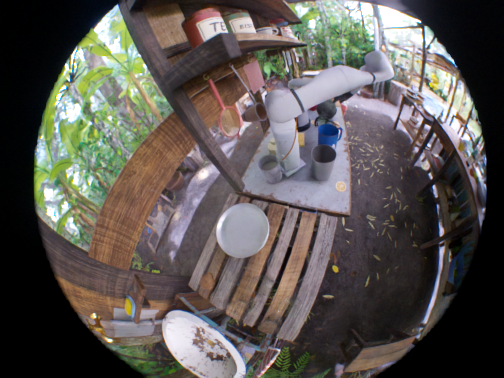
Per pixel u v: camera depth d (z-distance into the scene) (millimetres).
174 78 180
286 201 505
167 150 353
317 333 501
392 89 1577
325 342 401
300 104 316
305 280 301
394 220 828
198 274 385
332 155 468
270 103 328
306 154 611
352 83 245
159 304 276
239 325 702
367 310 464
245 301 300
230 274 368
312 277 300
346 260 846
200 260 419
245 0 180
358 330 358
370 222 941
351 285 693
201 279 344
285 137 427
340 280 761
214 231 481
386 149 1292
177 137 377
